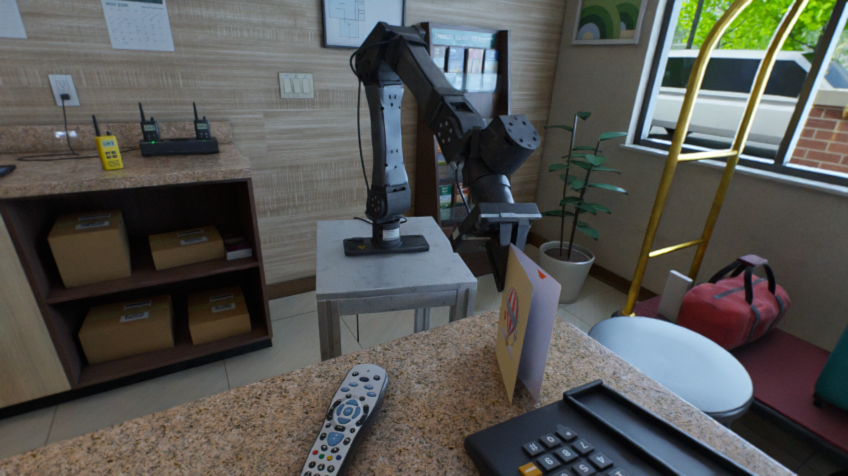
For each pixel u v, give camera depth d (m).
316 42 2.027
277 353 1.987
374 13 2.103
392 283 0.782
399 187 0.845
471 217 0.584
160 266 1.675
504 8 2.466
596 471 0.408
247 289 2.285
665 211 2.351
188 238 1.776
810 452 1.593
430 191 2.464
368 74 0.757
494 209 0.573
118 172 1.431
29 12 1.513
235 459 0.451
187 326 1.954
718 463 0.411
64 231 1.495
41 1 1.517
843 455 1.250
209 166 1.561
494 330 0.692
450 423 0.509
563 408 0.506
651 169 2.380
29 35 1.534
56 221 1.576
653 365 0.881
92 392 1.692
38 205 1.560
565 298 2.485
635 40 2.308
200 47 1.804
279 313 2.294
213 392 1.740
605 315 2.422
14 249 1.340
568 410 0.502
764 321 1.601
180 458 0.449
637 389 0.578
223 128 1.947
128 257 1.661
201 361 1.876
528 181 3.107
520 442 0.452
